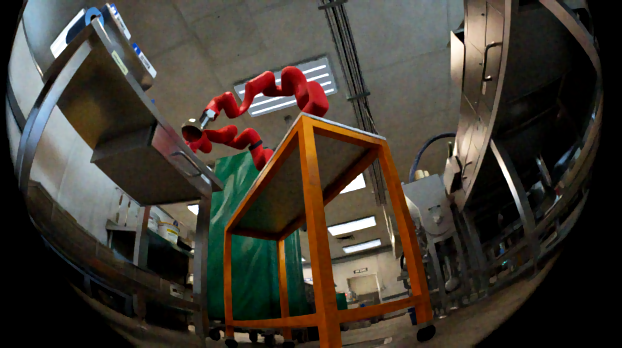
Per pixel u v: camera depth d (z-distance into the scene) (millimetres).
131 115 848
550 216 425
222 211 2094
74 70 543
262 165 1684
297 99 1419
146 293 512
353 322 3945
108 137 913
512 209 1231
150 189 1008
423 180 1742
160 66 3220
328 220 6372
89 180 1683
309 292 3186
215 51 3175
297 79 1490
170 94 3526
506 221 1198
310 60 3350
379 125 4253
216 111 1368
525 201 642
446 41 3321
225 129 1659
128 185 991
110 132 895
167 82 3393
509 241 1645
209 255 1806
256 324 737
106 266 426
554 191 899
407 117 4198
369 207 6121
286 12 2952
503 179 1375
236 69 3378
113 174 937
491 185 1391
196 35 3010
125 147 845
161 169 914
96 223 1556
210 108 1350
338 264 8604
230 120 3927
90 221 1492
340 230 6698
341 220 6450
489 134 881
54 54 2643
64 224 367
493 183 1508
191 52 3151
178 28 2920
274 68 3420
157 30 2892
